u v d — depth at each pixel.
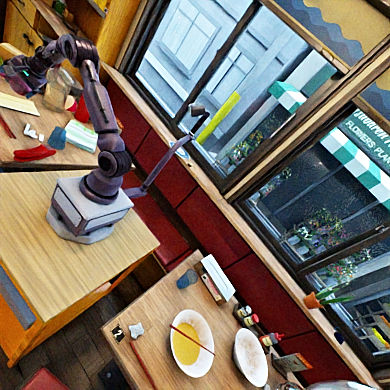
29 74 0.674
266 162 1.253
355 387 0.680
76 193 0.583
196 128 0.913
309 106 1.099
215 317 0.903
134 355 0.580
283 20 1.037
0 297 0.847
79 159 0.960
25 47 1.618
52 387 0.595
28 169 1.286
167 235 1.468
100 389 0.984
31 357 0.895
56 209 0.632
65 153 0.921
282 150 1.186
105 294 1.170
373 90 0.928
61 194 0.584
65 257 0.609
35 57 0.644
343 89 0.998
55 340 0.987
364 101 0.952
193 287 0.931
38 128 0.906
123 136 1.754
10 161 0.707
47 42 0.928
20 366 0.857
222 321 0.917
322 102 1.044
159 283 0.810
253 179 1.283
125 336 0.596
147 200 1.580
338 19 0.938
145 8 1.416
